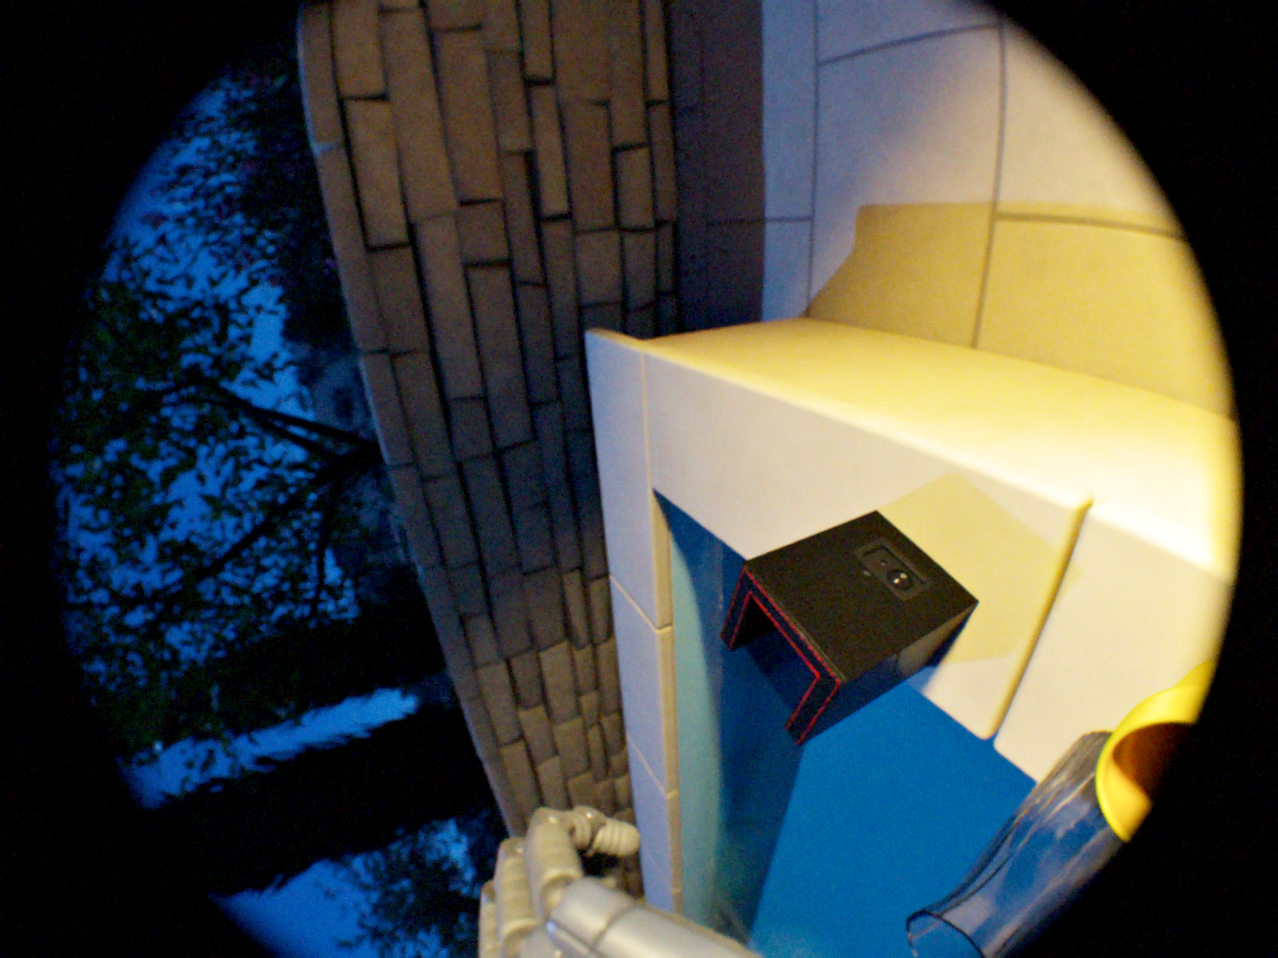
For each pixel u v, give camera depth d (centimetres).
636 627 120.1
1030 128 65.5
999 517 37.3
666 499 96.4
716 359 84.9
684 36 125.2
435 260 125.7
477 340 140.6
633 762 156.9
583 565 187.4
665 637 110.4
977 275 80.8
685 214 147.9
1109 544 30.5
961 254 82.1
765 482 62.4
